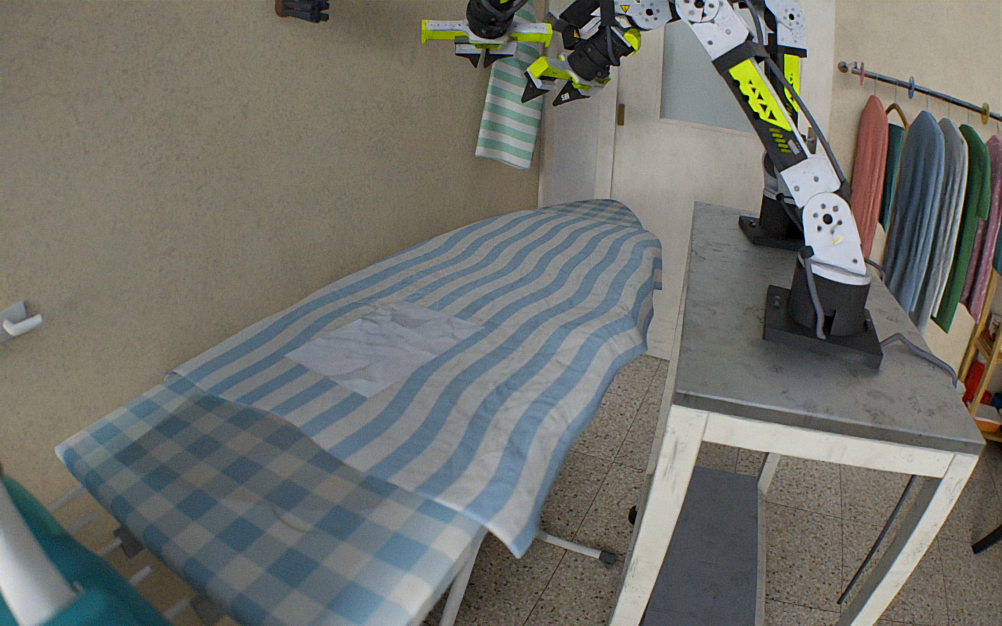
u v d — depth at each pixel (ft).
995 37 4.063
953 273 4.508
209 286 1.947
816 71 5.253
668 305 7.399
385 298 2.263
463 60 3.168
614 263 2.694
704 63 5.962
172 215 1.715
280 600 0.948
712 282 2.258
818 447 1.410
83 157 1.325
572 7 2.446
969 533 4.098
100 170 1.398
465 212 3.645
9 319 1.185
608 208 3.721
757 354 1.690
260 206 2.093
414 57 2.737
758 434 1.467
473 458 1.373
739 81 1.640
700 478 3.953
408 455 1.382
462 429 1.491
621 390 7.035
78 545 0.757
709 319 1.923
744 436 1.486
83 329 1.465
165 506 1.138
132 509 1.108
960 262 4.324
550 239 3.021
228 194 1.927
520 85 3.455
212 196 1.859
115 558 1.655
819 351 1.690
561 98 3.050
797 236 2.797
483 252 2.797
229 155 1.880
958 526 4.238
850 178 6.031
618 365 1.933
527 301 2.263
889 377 1.543
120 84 1.364
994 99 4.449
